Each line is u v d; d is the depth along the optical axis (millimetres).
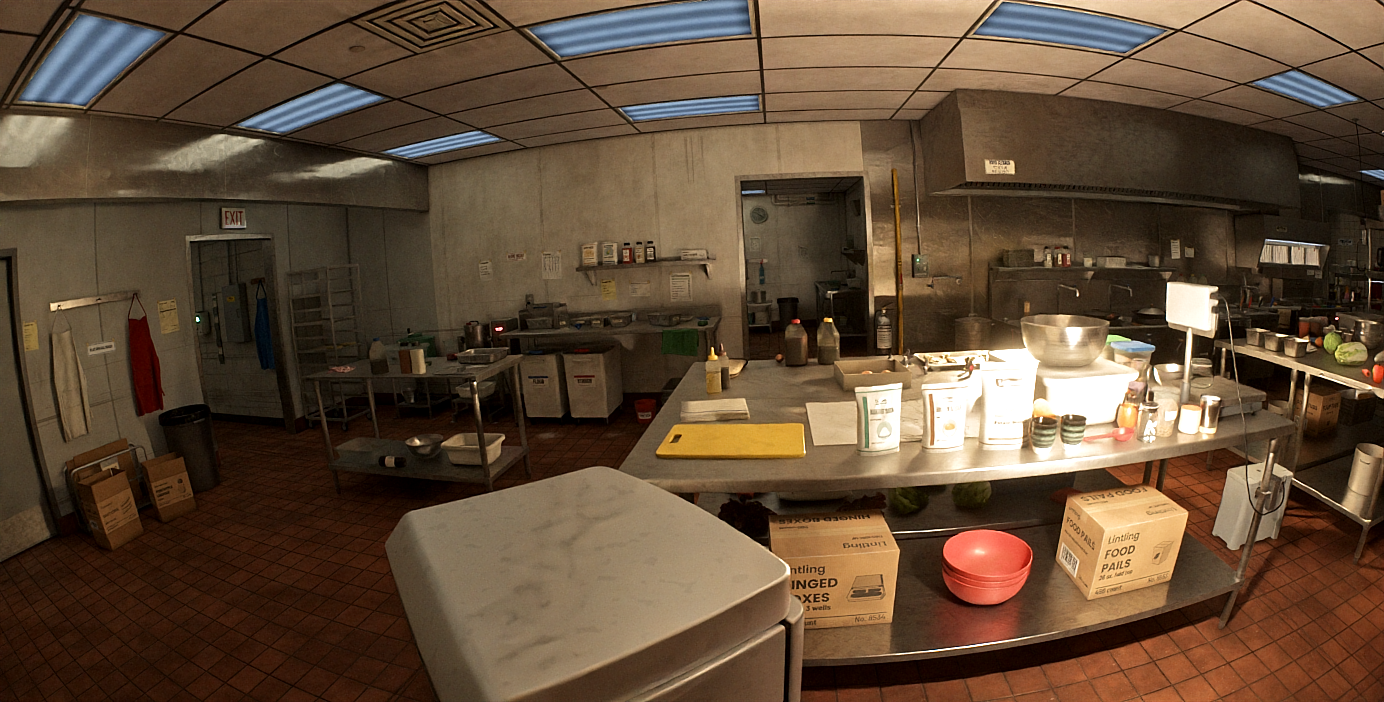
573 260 5632
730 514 2591
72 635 1251
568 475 1399
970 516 2384
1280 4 1265
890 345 5172
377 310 6061
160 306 3320
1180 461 2961
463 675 666
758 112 4719
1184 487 2598
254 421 5350
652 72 3484
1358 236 5147
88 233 2498
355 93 3000
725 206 5346
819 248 10650
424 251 5856
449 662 704
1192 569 1518
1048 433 1381
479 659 680
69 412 2299
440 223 5779
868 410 1554
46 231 2065
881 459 1533
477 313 5871
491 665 667
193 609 1854
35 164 1377
